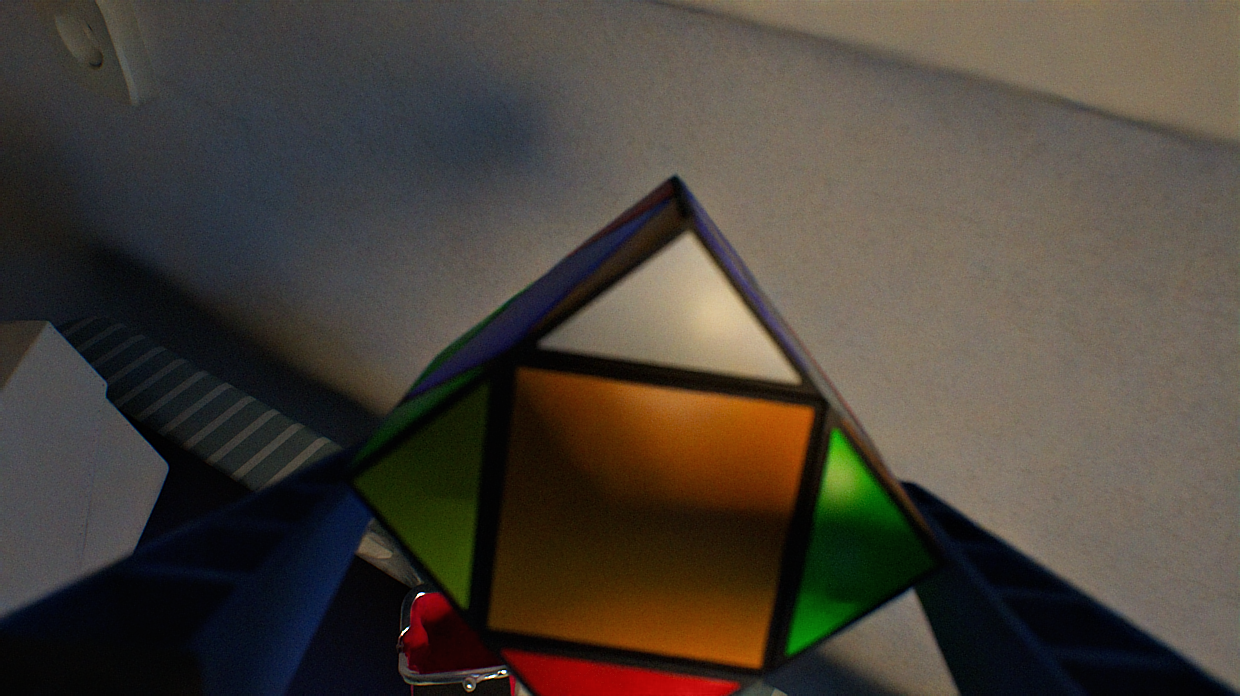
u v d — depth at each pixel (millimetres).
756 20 114
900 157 341
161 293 767
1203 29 89
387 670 450
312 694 440
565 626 121
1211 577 372
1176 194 297
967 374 380
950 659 114
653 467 114
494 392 113
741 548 116
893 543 115
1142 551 383
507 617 121
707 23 353
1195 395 332
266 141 558
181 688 78
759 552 116
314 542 111
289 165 560
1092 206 314
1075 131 303
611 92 396
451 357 147
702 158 390
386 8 440
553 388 112
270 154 564
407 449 115
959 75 105
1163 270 313
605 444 113
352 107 496
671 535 116
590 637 121
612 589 119
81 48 593
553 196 452
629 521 116
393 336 607
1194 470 349
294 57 499
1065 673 90
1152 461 356
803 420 111
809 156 362
